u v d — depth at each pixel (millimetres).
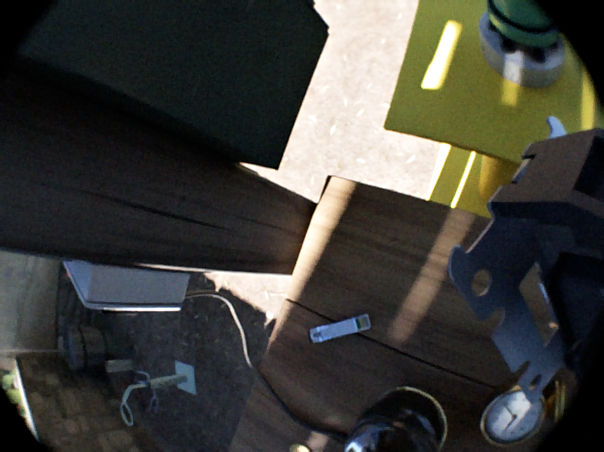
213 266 230
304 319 292
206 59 127
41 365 1907
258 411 301
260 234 266
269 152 186
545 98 270
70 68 77
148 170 163
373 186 277
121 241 160
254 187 242
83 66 82
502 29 239
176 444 1667
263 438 291
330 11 1544
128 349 2036
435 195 1078
